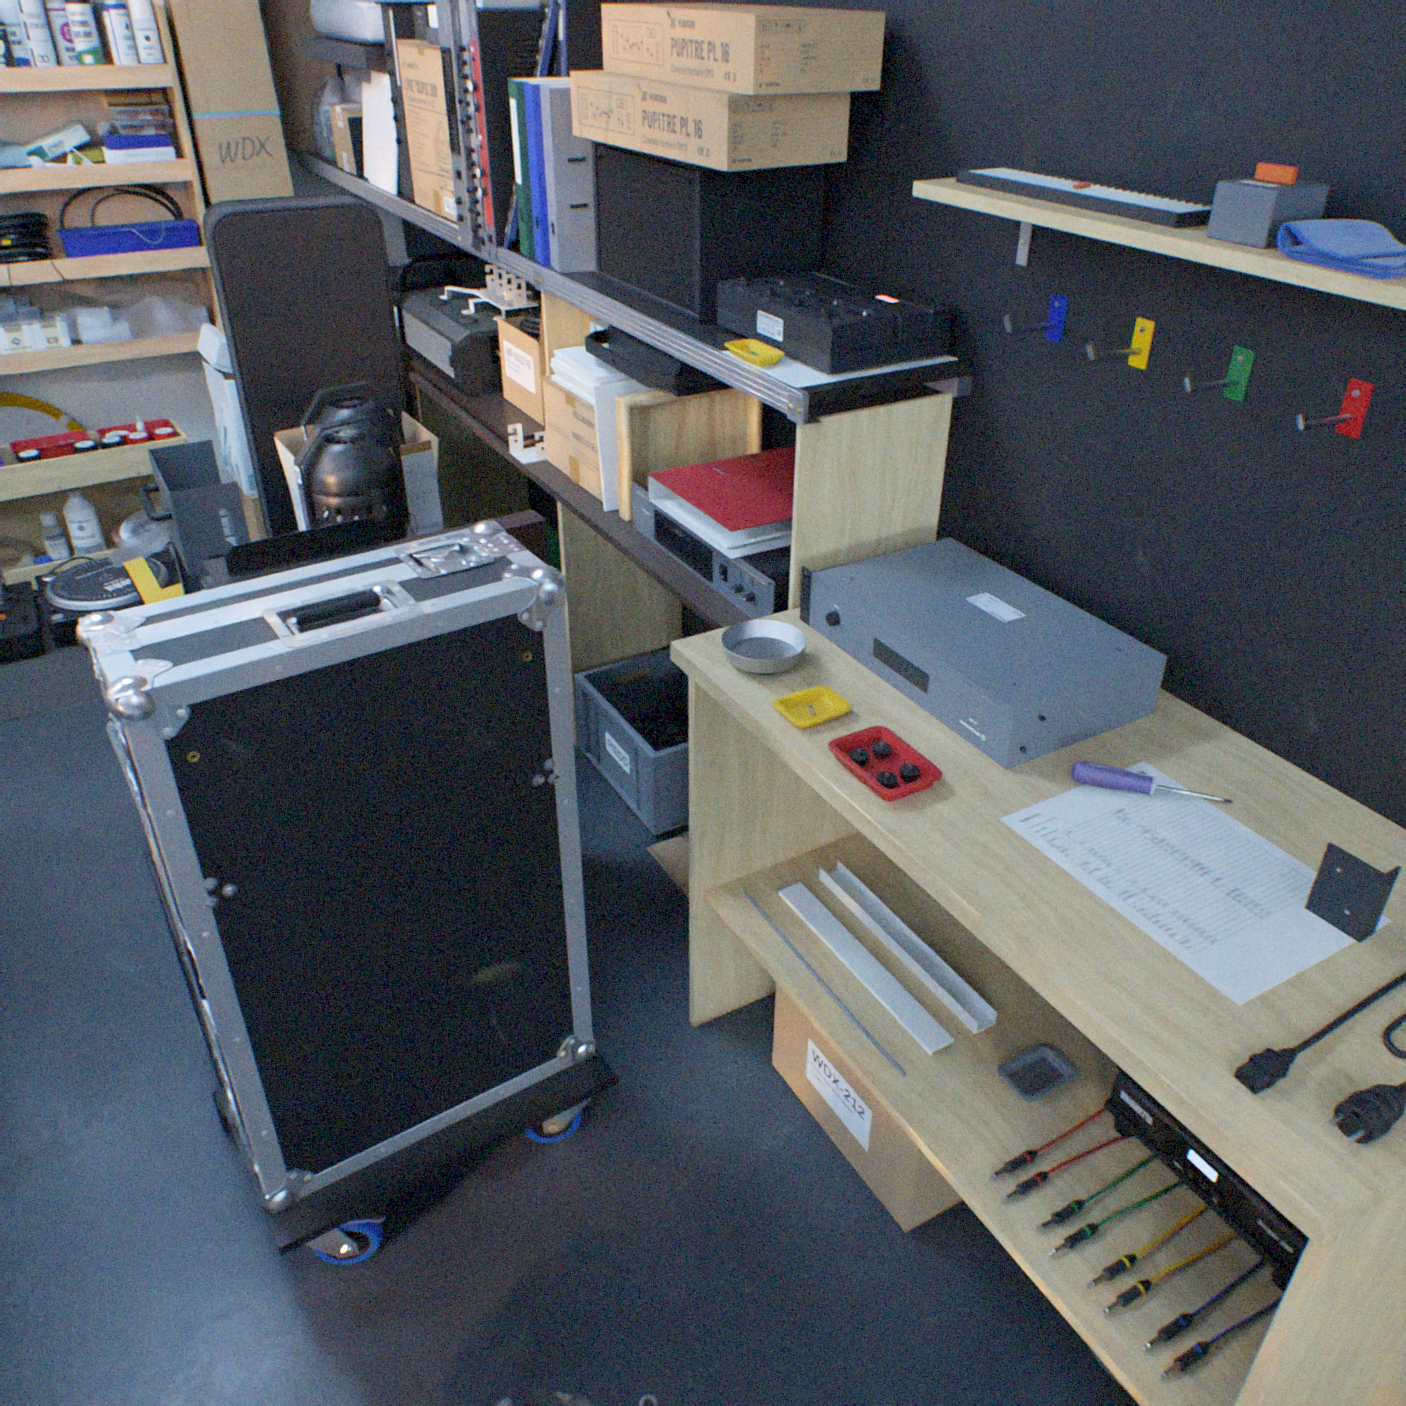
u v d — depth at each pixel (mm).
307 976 1514
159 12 3257
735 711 1603
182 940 1537
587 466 2333
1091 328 1570
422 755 1462
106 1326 1673
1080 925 1222
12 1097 2009
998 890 1267
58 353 3514
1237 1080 1052
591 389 2247
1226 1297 1386
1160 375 1494
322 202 2849
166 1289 1720
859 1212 1834
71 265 3428
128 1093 2018
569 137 2169
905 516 1862
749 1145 1937
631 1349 1650
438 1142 1765
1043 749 1480
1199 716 1566
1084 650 1536
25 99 3344
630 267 2121
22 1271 1742
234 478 3508
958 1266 1759
